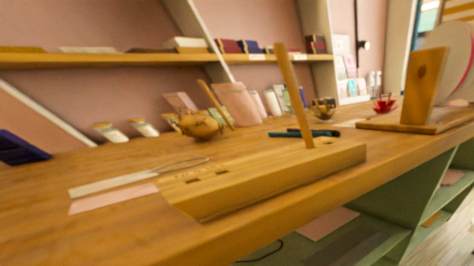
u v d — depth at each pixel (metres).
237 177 0.123
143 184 0.175
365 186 0.188
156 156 0.257
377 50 1.728
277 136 0.299
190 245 0.102
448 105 0.383
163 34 0.904
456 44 0.194
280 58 0.110
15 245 0.113
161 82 0.993
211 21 0.976
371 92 1.994
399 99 0.655
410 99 0.232
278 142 0.274
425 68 0.199
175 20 0.889
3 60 0.599
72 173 0.221
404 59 1.746
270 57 1.045
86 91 0.863
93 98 0.887
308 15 1.164
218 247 0.114
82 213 0.139
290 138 0.289
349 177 0.161
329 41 1.210
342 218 0.714
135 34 0.854
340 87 1.525
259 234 0.130
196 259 0.109
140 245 0.105
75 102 0.862
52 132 0.877
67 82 0.818
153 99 1.012
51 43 0.745
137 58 0.762
